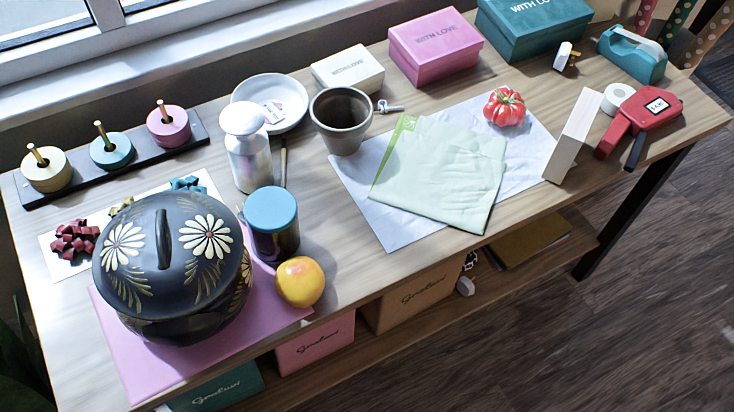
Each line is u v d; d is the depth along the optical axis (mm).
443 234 1033
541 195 1086
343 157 1115
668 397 1656
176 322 811
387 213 1051
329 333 1340
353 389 1635
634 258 1895
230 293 856
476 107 1197
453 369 1676
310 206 1054
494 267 1608
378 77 1174
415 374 1664
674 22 1872
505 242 1634
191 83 1256
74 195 1047
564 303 1800
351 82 1147
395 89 1217
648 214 1990
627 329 1762
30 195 1028
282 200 925
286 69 1362
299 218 1039
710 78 2350
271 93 1184
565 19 1235
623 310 1795
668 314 1794
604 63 1283
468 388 1649
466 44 1197
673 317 1789
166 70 1139
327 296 961
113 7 1073
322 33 1331
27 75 1093
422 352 1700
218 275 811
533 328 1753
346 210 1052
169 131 1068
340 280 977
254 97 1175
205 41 1172
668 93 1191
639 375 1687
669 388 1670
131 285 783
